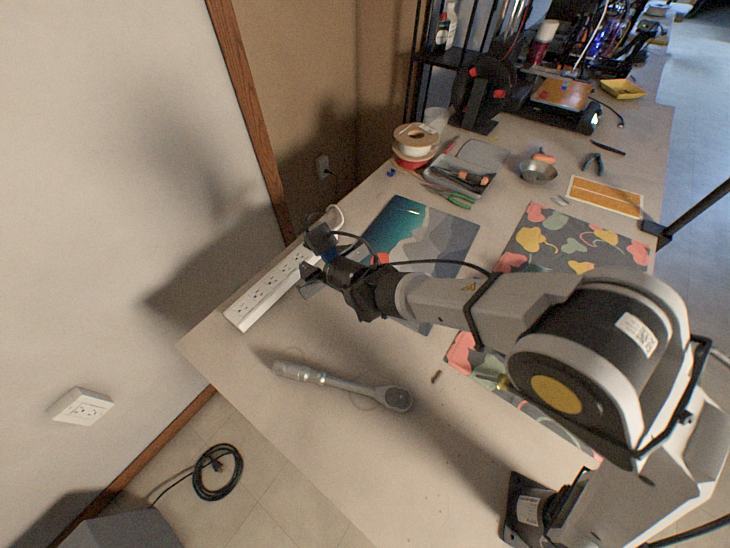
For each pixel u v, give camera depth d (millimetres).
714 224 1786
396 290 306
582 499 238
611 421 139
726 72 3248
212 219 785
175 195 669
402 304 299
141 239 654
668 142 979
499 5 1712
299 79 1203
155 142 583
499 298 202
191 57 563
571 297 182
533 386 170
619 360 141
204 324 579
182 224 719
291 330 570
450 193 807
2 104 404
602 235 718
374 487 419
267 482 1023
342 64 1362
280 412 481
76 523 906
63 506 842
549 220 752
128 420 889
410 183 852
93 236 573
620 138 996
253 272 1039
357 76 1481
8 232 471
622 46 1517
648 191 822
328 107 1426
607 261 668
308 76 1234
